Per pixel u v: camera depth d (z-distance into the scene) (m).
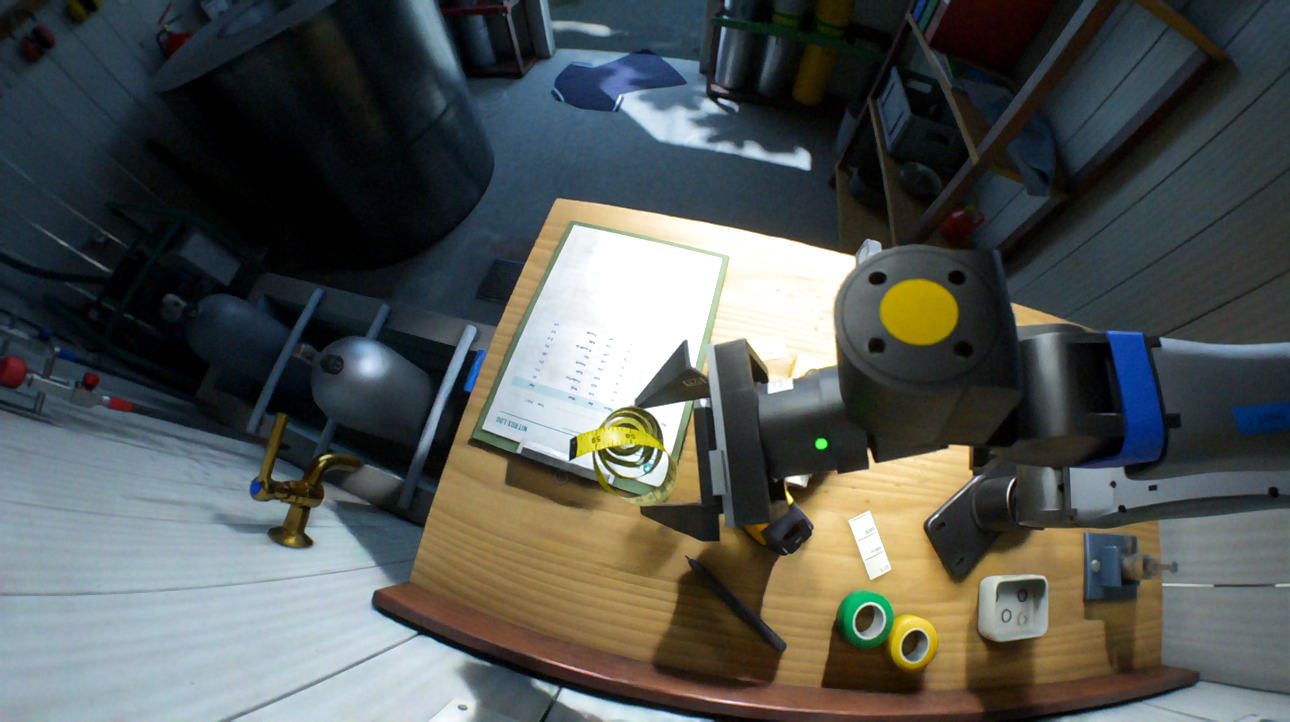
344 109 0.932
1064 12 0.601
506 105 2.006
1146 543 0.332
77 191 0.742
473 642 0.273
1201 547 0.277
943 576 0.344
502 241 1.580
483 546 0.360
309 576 0.285
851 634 0.310
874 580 0.347
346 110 0.939
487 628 0.297
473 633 0.278
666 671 0.302
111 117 0.791
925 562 0.352
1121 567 0.300
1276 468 0.068
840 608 0.332
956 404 0.112
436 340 0.846
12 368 0.162
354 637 0.223
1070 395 0.123
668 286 0.485
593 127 1.900
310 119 0.882
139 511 0.204
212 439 0.563
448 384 0.779
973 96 0.738
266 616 0.190
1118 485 0.200
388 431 0.709
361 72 0.899
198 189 1.230
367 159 1.103
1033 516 0.262
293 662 0.161
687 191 1.704
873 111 1.256
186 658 0.112
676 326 0.462
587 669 0.273
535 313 0.467
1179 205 0.385
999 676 0.290
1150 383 0.102
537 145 1.841
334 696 0.153
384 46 0.912
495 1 1.896
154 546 0.178
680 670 0.310
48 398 0.245
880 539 0.365
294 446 0.727
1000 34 0.751
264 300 0.910
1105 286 0.544
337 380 0.582
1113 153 0.494
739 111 1.982
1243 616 0.188
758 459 0.187
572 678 0.265
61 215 0.701
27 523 0.095
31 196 0.571
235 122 0.766
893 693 0.288
